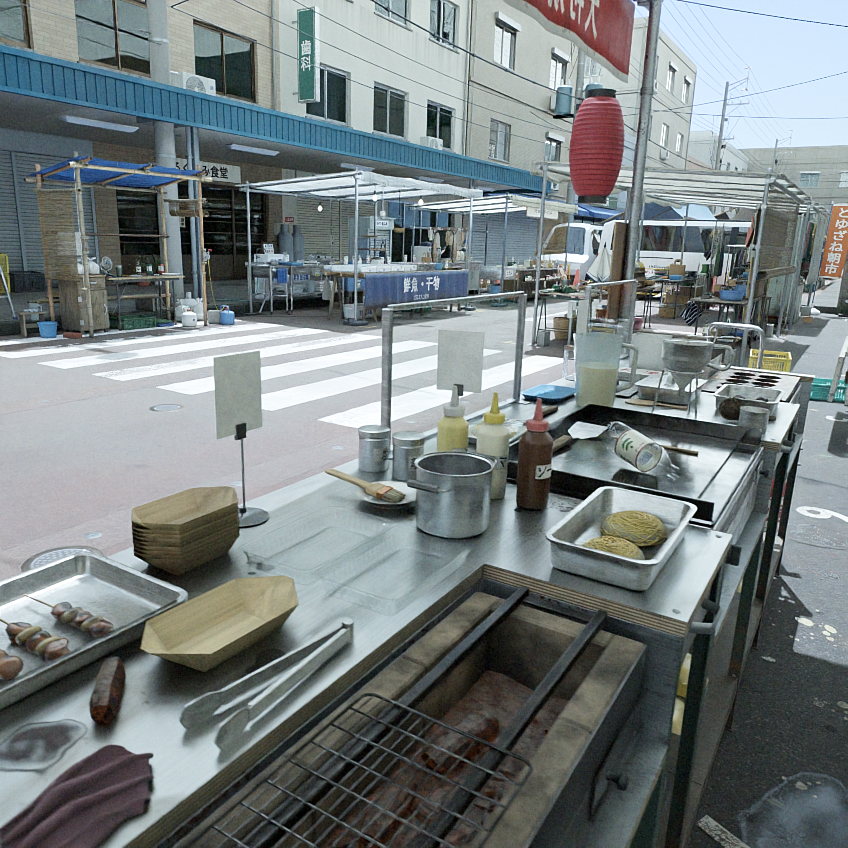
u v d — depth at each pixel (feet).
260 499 4.168
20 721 2.232
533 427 4.040
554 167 30.026
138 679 2.460
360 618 2.899
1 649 2.461
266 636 2.748
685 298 47.643
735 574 4.800
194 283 38.403
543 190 29.072
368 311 38.888
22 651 2.586
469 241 44.185
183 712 2.195
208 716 2.276
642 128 9.657
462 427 4.322
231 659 2.592
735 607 7.585
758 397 7.138
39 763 2.059
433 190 38.643
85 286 28.113
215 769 2.058
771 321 41.731
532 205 49.198
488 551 3.565
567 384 7.884
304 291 42.508
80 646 2.629
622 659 2.757
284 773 2.045
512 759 2.628
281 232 54.543
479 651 3.093
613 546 3.404
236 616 2.879
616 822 2.682
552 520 3.991
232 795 2.119
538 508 4.127
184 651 2.627
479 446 4.231
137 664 2.544
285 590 2.922
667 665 3.036
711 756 5.347
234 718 2.167
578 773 2.250
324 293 37.368
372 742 2.190
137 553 3.147
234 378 3.666
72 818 1.842
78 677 2.460
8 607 2.882
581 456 5.222
